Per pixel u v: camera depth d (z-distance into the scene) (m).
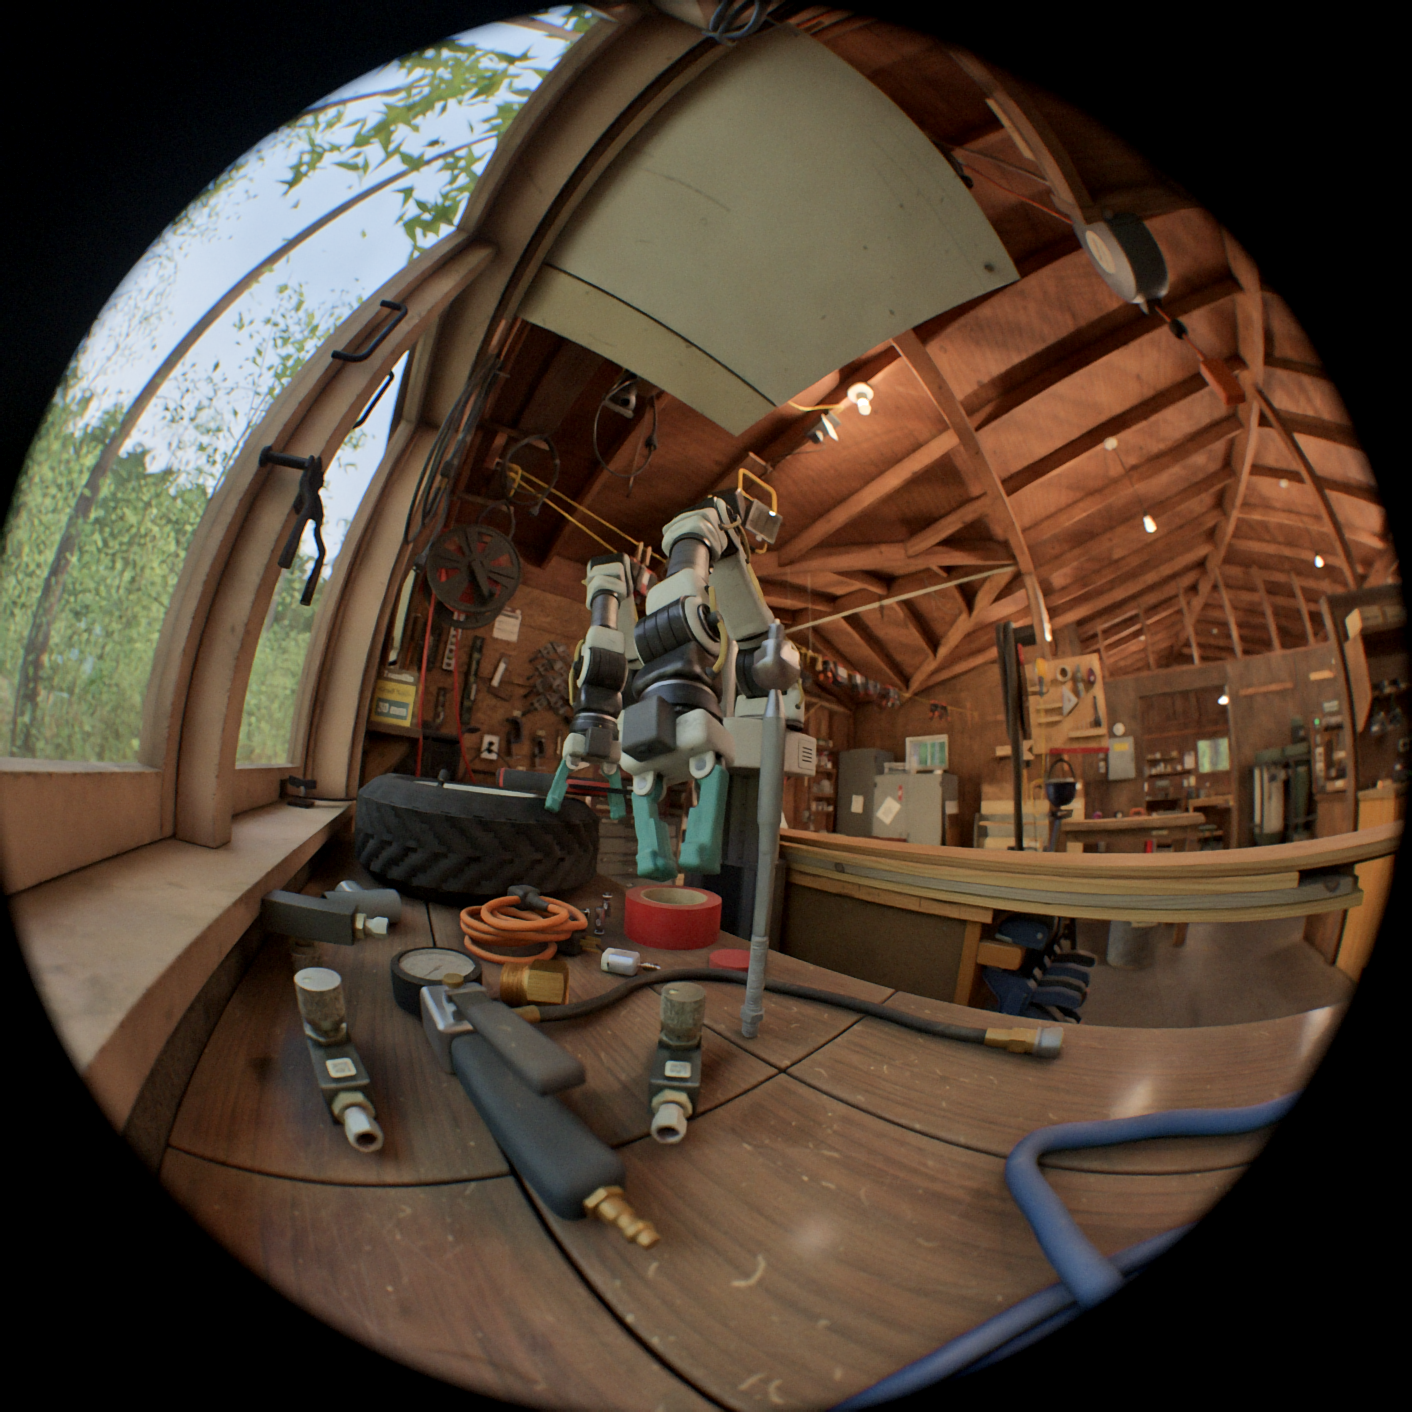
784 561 2.599
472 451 1.571
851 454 1.935
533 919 0.377
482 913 0.322
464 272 0.321
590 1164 0.088
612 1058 0.198
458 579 1.256
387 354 0.276
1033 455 1.752
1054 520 2.177
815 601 3.738
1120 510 1.985
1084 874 0.405
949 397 1.264
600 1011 0.256
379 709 0.750
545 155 0.198
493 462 1.229
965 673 4.668
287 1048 0.102
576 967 0.328
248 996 0.119
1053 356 1.108
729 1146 0.127
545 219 0.330
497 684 2.201
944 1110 0.130
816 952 0.840
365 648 0.677
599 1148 0.097
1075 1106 0.090
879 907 0.734
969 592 3.218
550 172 0.232
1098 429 1.403
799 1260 0.055
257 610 0.226
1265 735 1.465
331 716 0.622
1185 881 0.251
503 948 0.339
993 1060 0.161
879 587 3.342
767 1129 0.139
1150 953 1.154
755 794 0.889
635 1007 0.269
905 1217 0.066
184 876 0.113
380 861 0.396
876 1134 0.124
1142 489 1.720
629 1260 0.056
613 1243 0.064
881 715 5.584
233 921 0.120
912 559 2.562
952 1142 0.105
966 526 2.417
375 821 0.409
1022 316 0.971
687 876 0.949
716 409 0.811
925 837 4.116
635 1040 0.222
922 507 2.284
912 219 0.287
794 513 2.361
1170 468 1.333
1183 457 1.209
